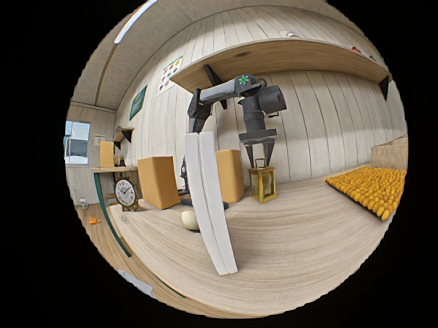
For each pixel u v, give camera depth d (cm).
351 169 32.8
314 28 35.9
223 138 58.0
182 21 75.3
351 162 35.6
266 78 51.9
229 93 34.4
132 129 96.3
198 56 69.4
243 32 57.6
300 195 28.8
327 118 41.5
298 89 46.5
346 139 37.3
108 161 51.3
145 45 82.7
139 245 8.0
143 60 112.1
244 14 58.9
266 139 29.9
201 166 8.1
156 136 77.8
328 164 40.9
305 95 45.3
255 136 28.8
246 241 14.1
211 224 7.7
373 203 5.4
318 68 39.1
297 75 46.3
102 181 113.5
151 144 80.3
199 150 8.2
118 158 91.7
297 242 10.7
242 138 29.0
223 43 62.5
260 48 32.7
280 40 26.6
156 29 64.0
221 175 35.1
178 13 53.0
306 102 45.3
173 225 18.6
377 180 9.1
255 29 54.4
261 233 15.8
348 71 29.9
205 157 8.2
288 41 26.3
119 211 16.1
